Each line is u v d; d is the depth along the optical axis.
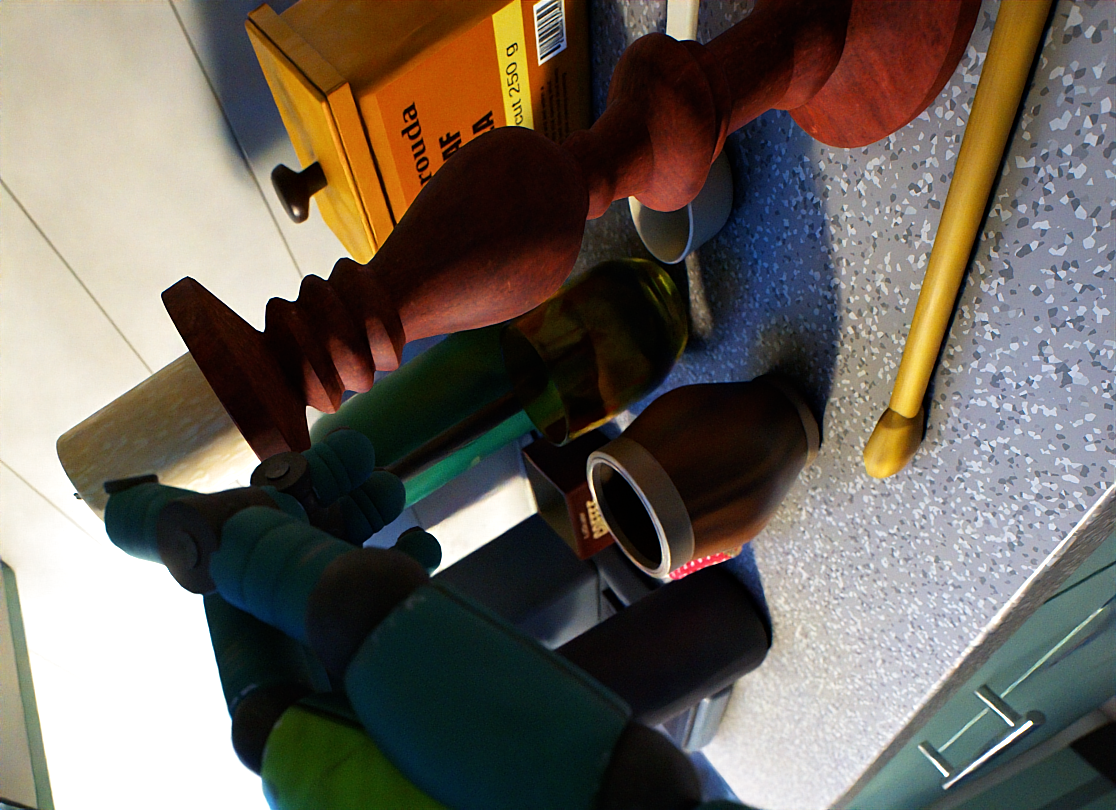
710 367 0.378
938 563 0.302
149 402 0.201
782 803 0.659
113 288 0.513
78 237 0.479
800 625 0.442
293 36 0.316
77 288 0.503
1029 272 0.204
